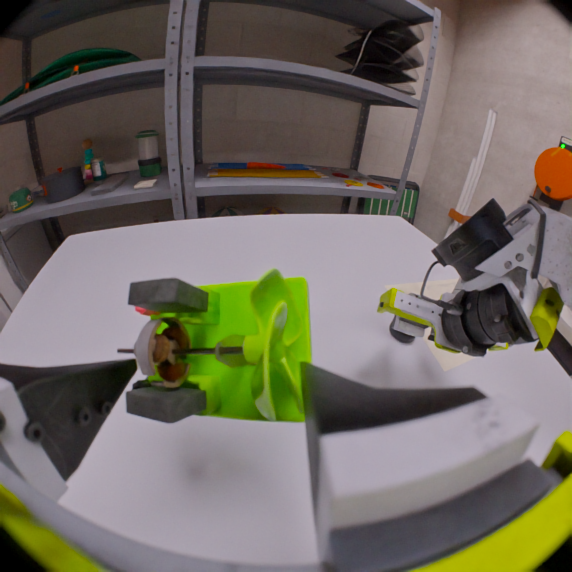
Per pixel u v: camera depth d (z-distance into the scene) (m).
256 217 0.648
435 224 1.397
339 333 0.346
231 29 0.646
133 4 0.412
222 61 0.473
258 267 0.458
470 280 0.150
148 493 0.144
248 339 0.086
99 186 0.665
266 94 0.894
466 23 0.635
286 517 0.150
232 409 0.114
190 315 0.126
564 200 0.543
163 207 1.100
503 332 0.127
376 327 0.362
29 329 0.247
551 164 0.530
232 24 0.630
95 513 0.106
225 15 0.592
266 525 0.142
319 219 0.683
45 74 0.302
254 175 0.839
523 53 0.450
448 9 0.620
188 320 0.111
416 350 0.328
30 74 0.387
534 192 0.661
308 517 0.151
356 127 1.100
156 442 0.189
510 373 0.287
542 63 0.390
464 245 0.144
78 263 0.402
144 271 0.409
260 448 0.206
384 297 0.242
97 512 0.108
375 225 0.705
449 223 1.281
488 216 0.131
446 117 1.096
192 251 0.480
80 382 0.055
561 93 0.384
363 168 1.273
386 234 0.661
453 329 0.190
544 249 0.093
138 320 0.316
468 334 0.175
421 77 0.945
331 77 0.573
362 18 0.644
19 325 0.244
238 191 0.752
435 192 1.348
